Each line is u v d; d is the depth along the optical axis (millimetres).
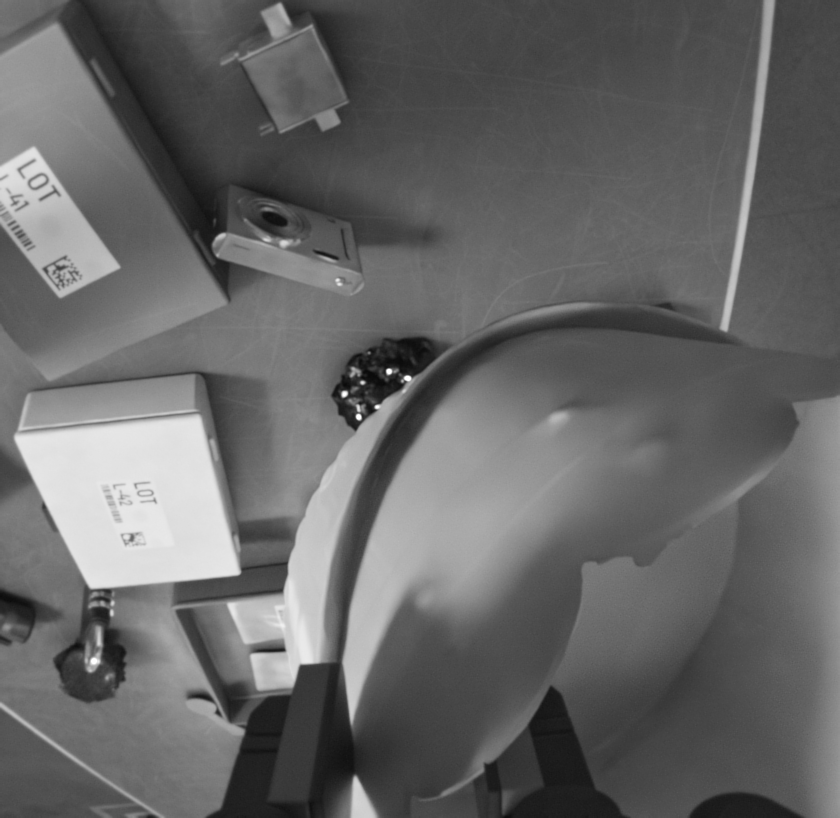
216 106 419
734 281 600
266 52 376
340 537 154
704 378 127
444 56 425
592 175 502
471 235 520
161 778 1119
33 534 648
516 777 85
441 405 179
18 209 384
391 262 523
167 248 424
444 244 521
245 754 98
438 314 563
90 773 3160
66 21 328
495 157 480
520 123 465
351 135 451
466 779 89
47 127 356
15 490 605
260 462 638
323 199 478
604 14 421
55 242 404
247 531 700
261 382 576
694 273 581
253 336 544
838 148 1525
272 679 884
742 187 530
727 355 140
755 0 424
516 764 87
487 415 158
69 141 365
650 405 124
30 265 410
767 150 1503
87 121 360
